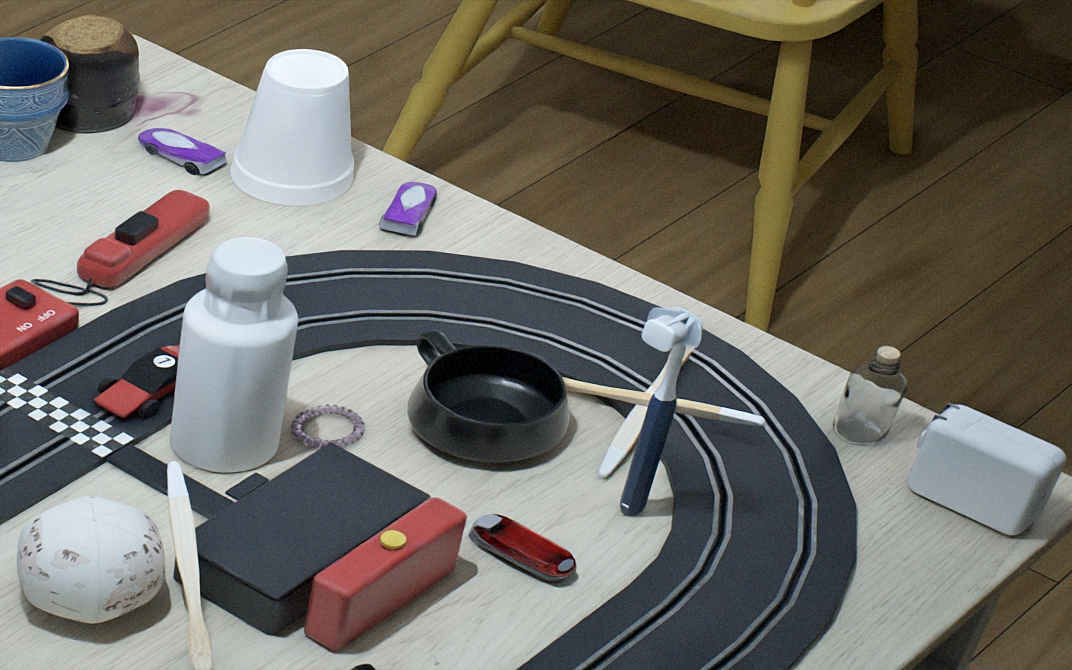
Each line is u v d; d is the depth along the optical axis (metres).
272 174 2.238
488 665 1.840
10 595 1.862
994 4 3.546
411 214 2.224
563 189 3.138
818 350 2.926
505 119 3.247
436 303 2.149
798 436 2.047
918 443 1.979
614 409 2.069
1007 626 2.600
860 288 3.022
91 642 1.831
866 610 1.909
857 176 3.201
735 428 2.049
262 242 1.880
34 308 2.077
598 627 1.867
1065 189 3.209
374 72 3.311
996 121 3.318
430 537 1.844
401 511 1.894
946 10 3.525
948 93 3.362
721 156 3.215
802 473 2.013
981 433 1.954
